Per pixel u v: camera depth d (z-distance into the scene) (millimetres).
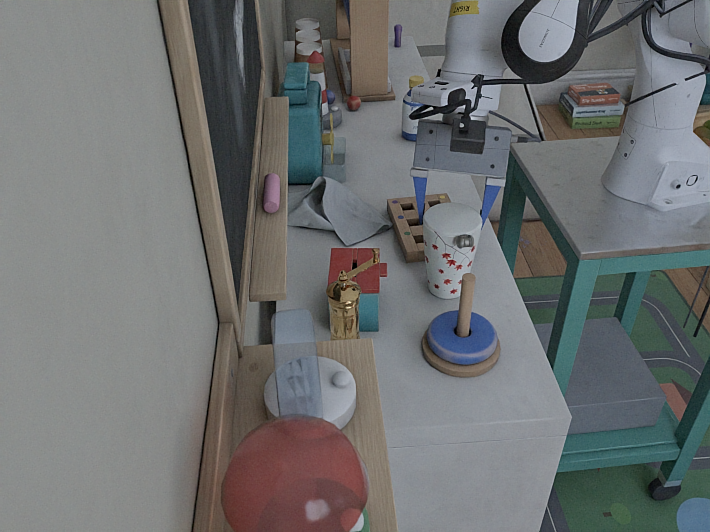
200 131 511
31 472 225
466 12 886
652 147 1158
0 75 219
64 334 260
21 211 229
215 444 522
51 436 243
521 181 1357
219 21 678
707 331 2080
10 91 226
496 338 932
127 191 358
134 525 336
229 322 633
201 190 542
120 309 334
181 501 442
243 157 829
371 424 597
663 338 2054
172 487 420
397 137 1494
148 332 384
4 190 217
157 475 386
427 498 953
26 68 239
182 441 455
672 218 1168
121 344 332
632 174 1198
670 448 1485
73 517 259
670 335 2064
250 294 744
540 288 2253
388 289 1073
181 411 457
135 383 352
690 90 1092
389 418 866
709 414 1407
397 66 1829
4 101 221
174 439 432
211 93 596
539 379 915
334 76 1780
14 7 232
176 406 443
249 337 887
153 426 383
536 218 2569
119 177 345
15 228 224
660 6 1038
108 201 324
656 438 1493
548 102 3417
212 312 606
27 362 227
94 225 302
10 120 224
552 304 2188
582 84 3259
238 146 782
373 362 657
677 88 1089
